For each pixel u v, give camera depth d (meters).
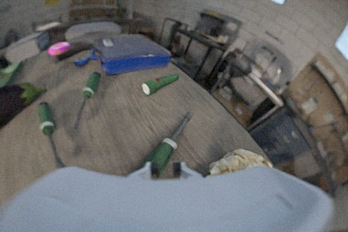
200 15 1.534
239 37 1.266
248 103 1.687
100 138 0.163
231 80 1.792
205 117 0.280
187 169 0.094
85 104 0.193
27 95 0.101
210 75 2.043
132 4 1.784
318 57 0.425
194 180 0.064
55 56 0.221
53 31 0.990
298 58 0.690
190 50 2.196
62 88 0.193
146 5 2.014
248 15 0.955
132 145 0.176
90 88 0.197
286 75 0.945
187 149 0.204
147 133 0.201
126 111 0.218
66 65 0.253
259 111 1.554
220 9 1.213
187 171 0.090
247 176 0.058
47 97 0.159
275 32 0.799
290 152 0.810
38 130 0.110
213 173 0.126
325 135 0.547
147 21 2.428
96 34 0.521
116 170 0.140
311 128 0.640
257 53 1.177
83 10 1.150
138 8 1.981
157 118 0.231
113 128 0.184
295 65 0.766
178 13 1.863
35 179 0.063
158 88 0.280
